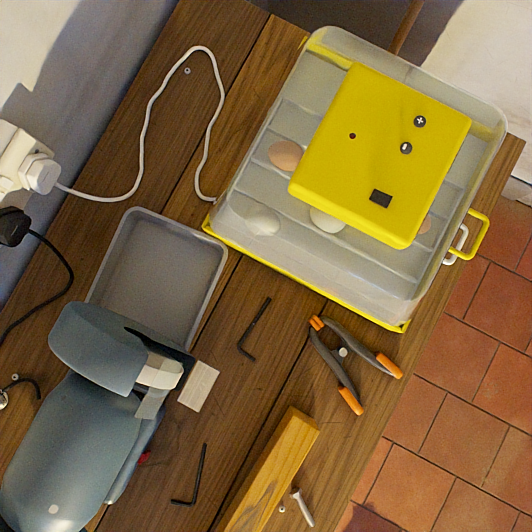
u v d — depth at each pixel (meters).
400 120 0.546
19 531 0.545
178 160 0.763
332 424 0.726
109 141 0.766
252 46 0.781
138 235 0.750
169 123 0.768
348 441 0.724
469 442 1.577
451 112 0.546
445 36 1.087
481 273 1.626
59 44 0.591
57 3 0.552
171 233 0.750
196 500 0.717
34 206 0.719
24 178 0.578
